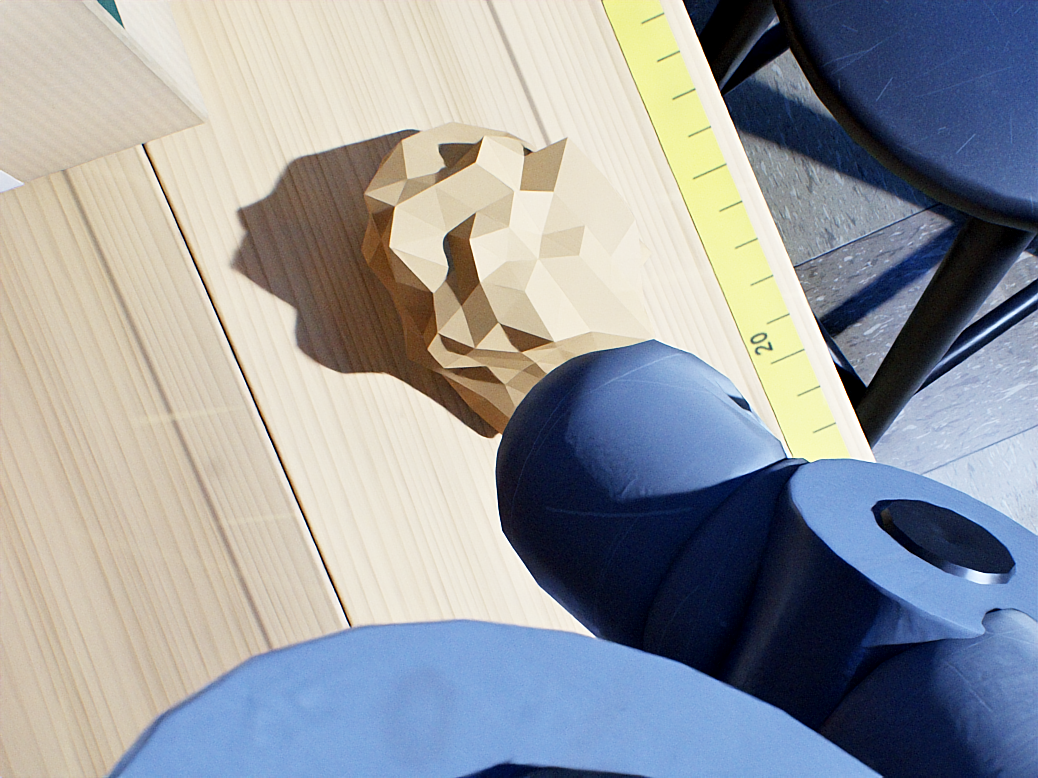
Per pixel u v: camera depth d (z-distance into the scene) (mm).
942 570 66
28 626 323
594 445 75
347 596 321
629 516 73
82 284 324
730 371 319
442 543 321
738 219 319
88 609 323
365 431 321
